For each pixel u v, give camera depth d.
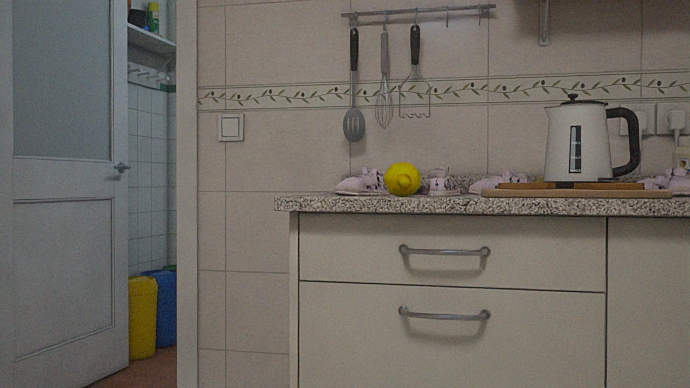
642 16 1.671
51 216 2.612
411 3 1.812
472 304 1.218
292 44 1.897
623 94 1.685
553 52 1.724
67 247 2.707
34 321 2.524
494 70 1.761
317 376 1.293
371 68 1.842
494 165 1.766
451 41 1.787
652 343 1.145
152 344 3.323
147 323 3.283
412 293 1.245
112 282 3.003
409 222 1.244
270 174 1.921
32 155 2.515
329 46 1.871
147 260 3.753
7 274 2.373
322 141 1.881
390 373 1.258
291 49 1.898
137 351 3.256
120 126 3.048
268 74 1.917
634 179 1.665
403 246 1.239
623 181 1.671
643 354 1.148
